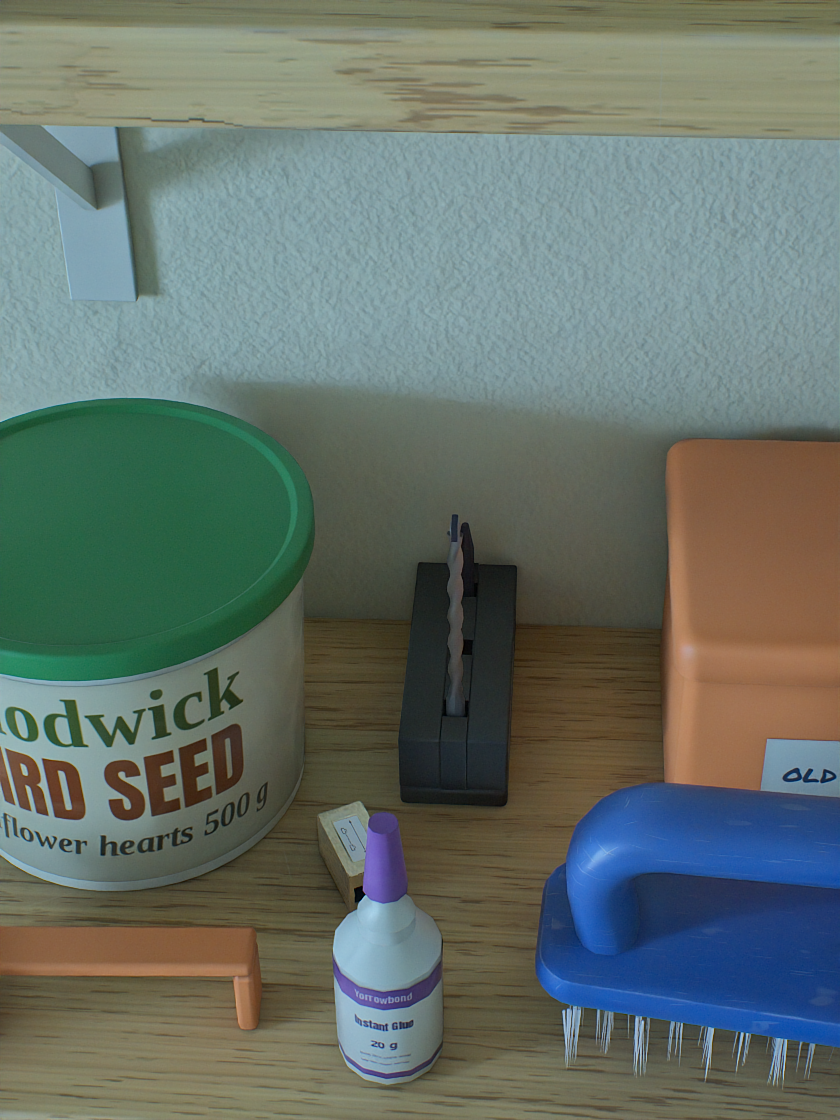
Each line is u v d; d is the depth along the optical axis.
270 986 0.572
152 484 0.594
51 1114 0.538
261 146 0.590
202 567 0.562
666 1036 0.556
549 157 0.586
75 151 0.590
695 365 0.628
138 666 0.535
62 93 0.343
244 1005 0.551
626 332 0.622
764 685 0.560
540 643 0.691
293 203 0.601
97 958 0.544
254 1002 0.552
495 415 0.646
